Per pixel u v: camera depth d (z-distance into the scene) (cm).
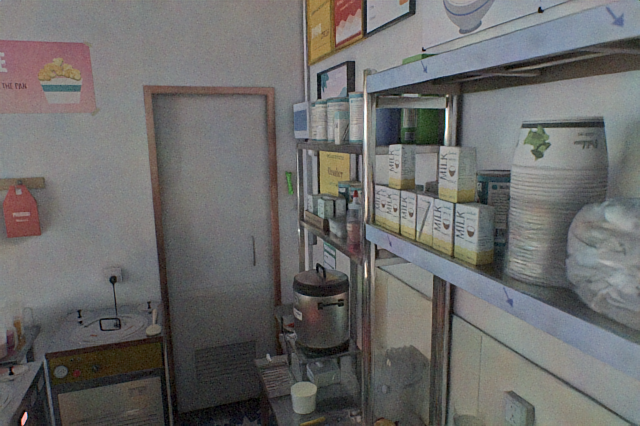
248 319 297.9
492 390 128.6
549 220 72.6
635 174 85.1
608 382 93.9
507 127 116.2
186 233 275.3
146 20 242.4
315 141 190.2
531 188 73.8
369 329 134.7
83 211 248.2
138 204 256.9
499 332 125.0
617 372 91.7
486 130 123.9
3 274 240.6
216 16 253.5
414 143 140.0
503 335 123.5
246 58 262.6
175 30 247.8
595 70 89.4
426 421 165.7
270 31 264.5
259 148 281.1
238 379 302.9
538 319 68.9
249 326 299.0
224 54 258.3
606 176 72.4
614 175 89.2
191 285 281.7
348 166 219.4
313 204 193.5
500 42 72.2
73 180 244.0
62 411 211.2
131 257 260.5
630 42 71.1
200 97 264.6
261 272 295.3
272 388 188.3
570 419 103.1
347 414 169.3
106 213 252.2
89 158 244.7
